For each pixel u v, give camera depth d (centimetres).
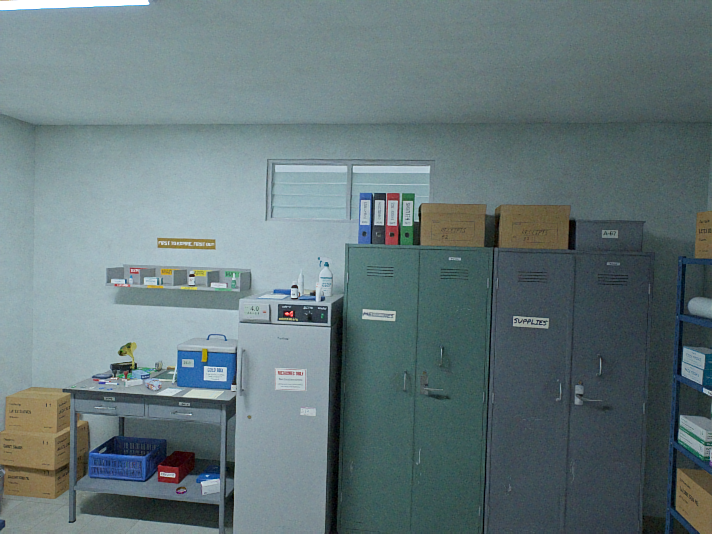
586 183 317.4
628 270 270.8
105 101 300.6
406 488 289.7
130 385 310.7
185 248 353.8
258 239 346.9
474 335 282.5
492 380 281.9
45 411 336.5
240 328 283.0
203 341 323.9
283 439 281.2
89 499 335.6
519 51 208.2
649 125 311.7
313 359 277.8
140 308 359.9
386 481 291.2
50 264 368.5
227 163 348.6
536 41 198.0
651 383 315.1
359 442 292.8
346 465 294.1
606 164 315.6
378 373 290.3
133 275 359.3
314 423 278.6
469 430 284.1
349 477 294.0
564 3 167.5
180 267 354.4
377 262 288.8
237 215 348.5
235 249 349.3
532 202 322.1
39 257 369.5
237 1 172.8
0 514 314.0
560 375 276.8
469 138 326.4
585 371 275.0
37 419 337.1
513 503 281.9
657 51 204.1
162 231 356.2
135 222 358.8
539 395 278.6
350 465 293.8
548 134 319.8
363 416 292.1
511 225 284.2
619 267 271.4
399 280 287.4
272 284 346.4
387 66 229.7
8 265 347.5
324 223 340.5
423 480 288.3
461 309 283.1
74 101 302.6
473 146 326.2
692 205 309.5
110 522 308.8
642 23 180.1
